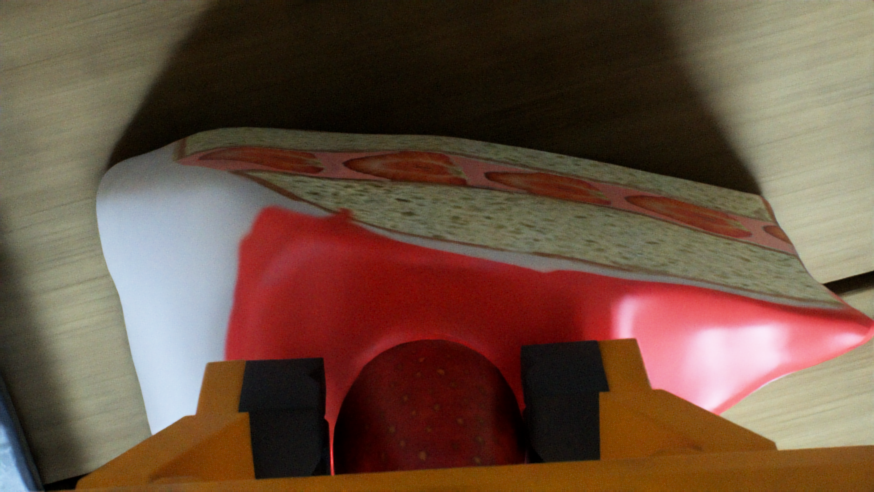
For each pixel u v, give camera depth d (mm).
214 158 261
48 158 293
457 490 175
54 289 300
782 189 298
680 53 290
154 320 267
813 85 292
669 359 239
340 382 235
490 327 233
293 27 287
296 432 215
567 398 214
